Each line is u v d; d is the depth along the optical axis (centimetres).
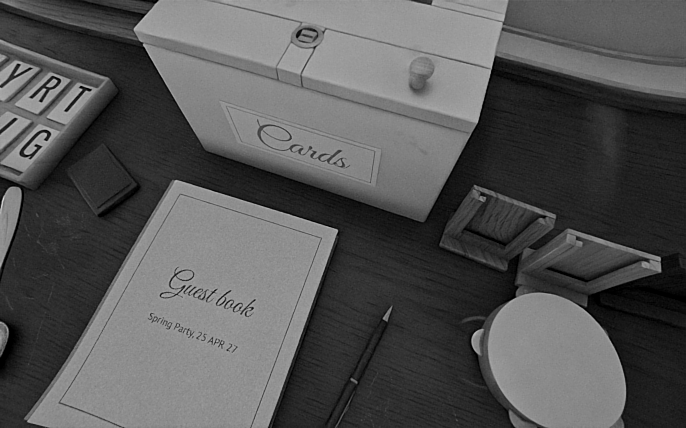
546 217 33.1
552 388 33.8
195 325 37.8
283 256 40.8
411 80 29.1
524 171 47.4
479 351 36.7
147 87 55.4
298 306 38.4
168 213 43.5
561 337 35.7
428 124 29.4
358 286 41.4
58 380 35.8
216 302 38.8
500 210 35.6
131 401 34.8
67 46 59.9
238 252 41.1
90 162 48.2
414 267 42.3
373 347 37.8
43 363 38.7
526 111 51.7
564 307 37.0
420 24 31.8
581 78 50.9
